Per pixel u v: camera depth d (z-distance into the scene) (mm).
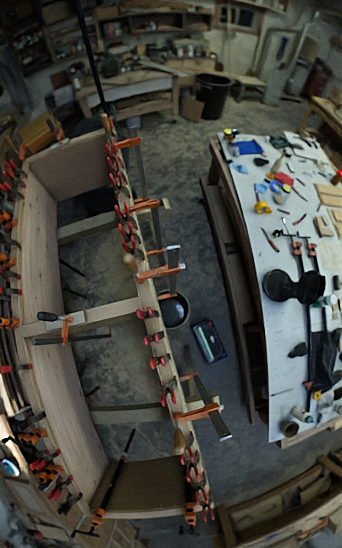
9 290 651
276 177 1301
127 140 813
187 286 1896
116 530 931
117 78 1669
